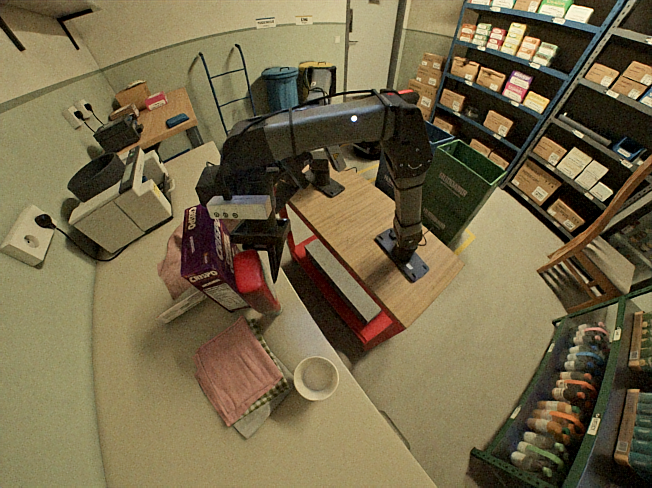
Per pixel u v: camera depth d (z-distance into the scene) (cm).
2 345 18.3
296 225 157.8
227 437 30.4
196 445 28.7
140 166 56.9
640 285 85.5
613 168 106.0
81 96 66.5
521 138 167.2
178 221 62.5
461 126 228.4
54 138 45.7
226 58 144.1
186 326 43.3
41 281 30.6
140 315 43.8
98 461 23.1
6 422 14.1
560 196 142.9
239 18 122.7
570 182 122.6
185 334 42.2
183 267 29.0
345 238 65.3
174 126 80.6
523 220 163.6
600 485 27.1
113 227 49.3
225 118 189.2
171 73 126.9
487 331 108.9
